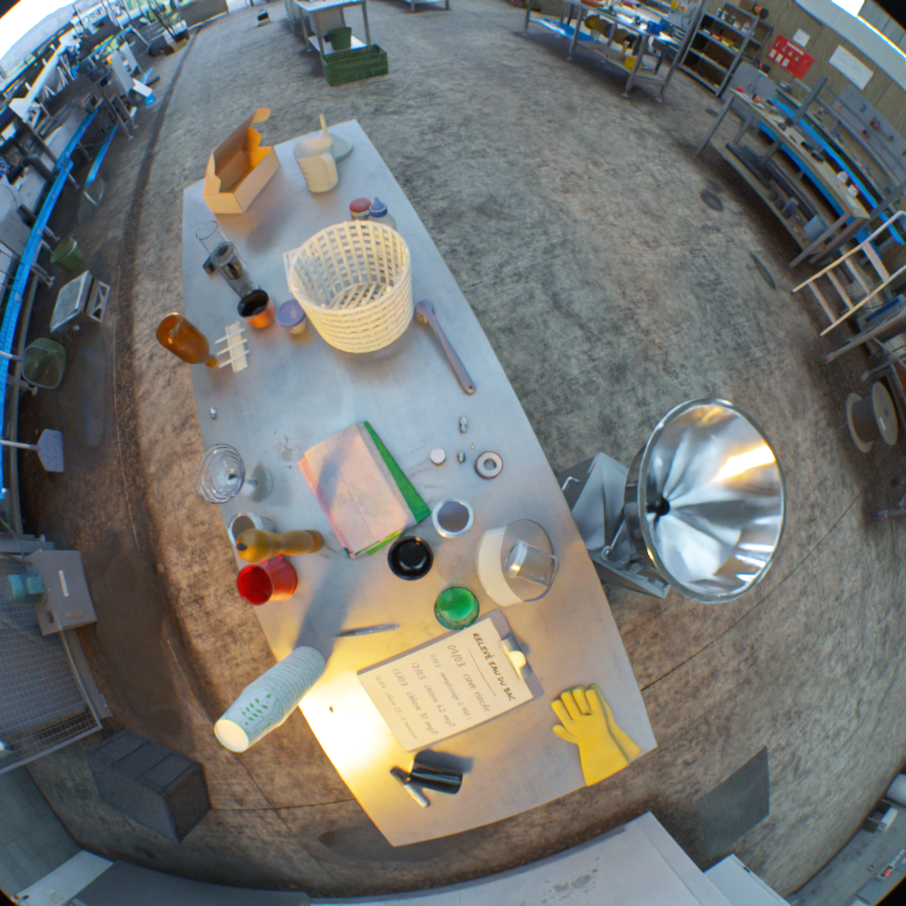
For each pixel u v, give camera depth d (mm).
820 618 1511
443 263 867
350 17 3118
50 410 1705
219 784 1296
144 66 3479
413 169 2068
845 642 1459
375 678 674
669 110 2498
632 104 2451
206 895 869
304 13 2703
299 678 553
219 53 3002
